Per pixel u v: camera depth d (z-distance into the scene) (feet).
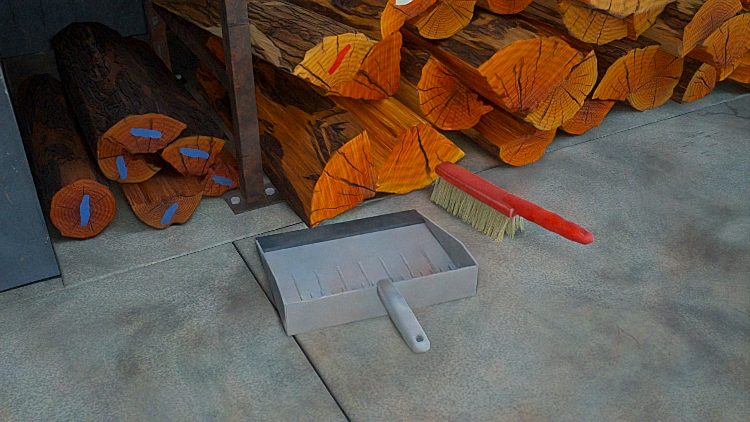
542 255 3.296
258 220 3.544
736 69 4.761
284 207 3.641
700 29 4.056
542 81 3.635
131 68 3.741
